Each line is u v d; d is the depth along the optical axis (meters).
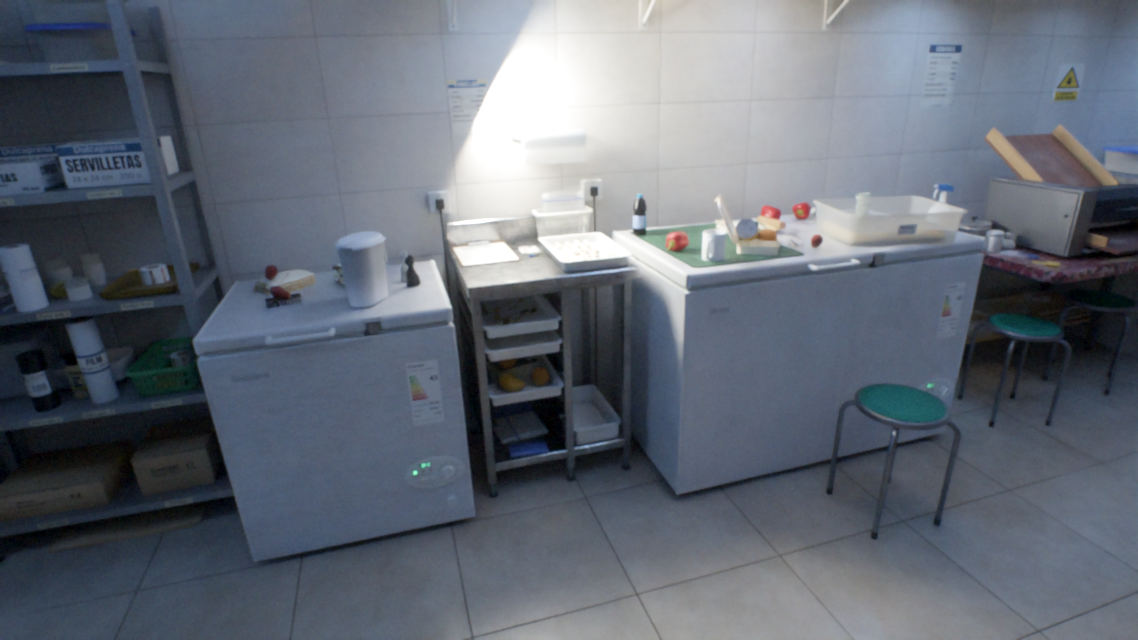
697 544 2.103
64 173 1.793
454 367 2.004
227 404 1.828
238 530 2.236
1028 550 2.009
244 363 1.802
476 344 2.145
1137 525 2.093
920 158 3.122
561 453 2.407
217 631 1.806
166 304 1.968
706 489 2.389
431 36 2.277
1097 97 3.340
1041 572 1.915
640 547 2.099
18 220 2.087
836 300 2.215
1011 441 2.619
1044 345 3.539
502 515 2.281
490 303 2.490
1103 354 3.397
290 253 2.392
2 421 1.948
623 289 2.248
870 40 2.811
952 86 3.026
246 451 1.895
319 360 1.866
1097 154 3.488
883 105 2.950
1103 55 3.252
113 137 2.089
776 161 2.883
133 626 1.827
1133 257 2.606
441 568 2.033
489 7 2.301
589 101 2.532
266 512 1.984
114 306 1.924
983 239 2.331
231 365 1.793
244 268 2.361
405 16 2.229
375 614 1.857
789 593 1.884
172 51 2.056
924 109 3.028
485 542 2.146
